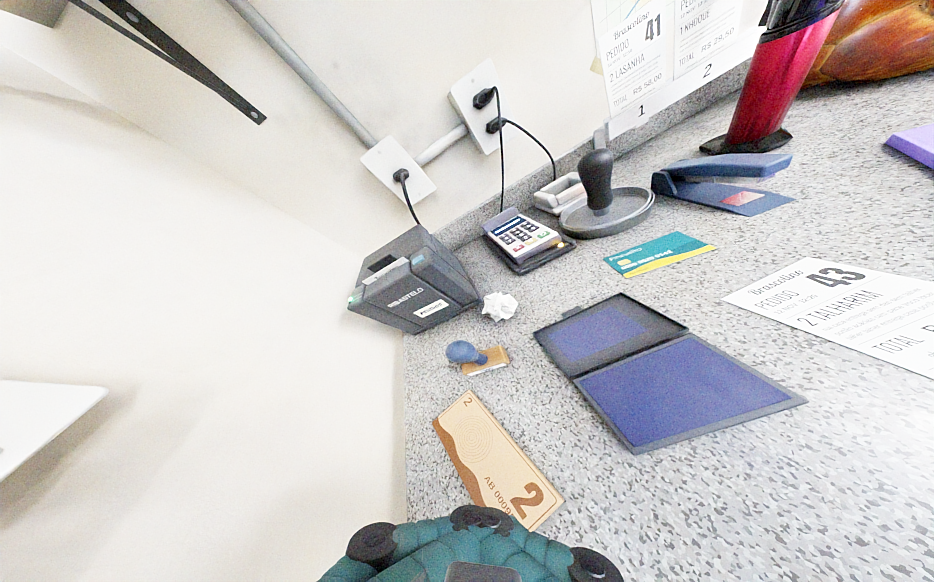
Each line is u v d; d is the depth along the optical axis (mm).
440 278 262
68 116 235
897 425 109
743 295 174
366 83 316
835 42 251
